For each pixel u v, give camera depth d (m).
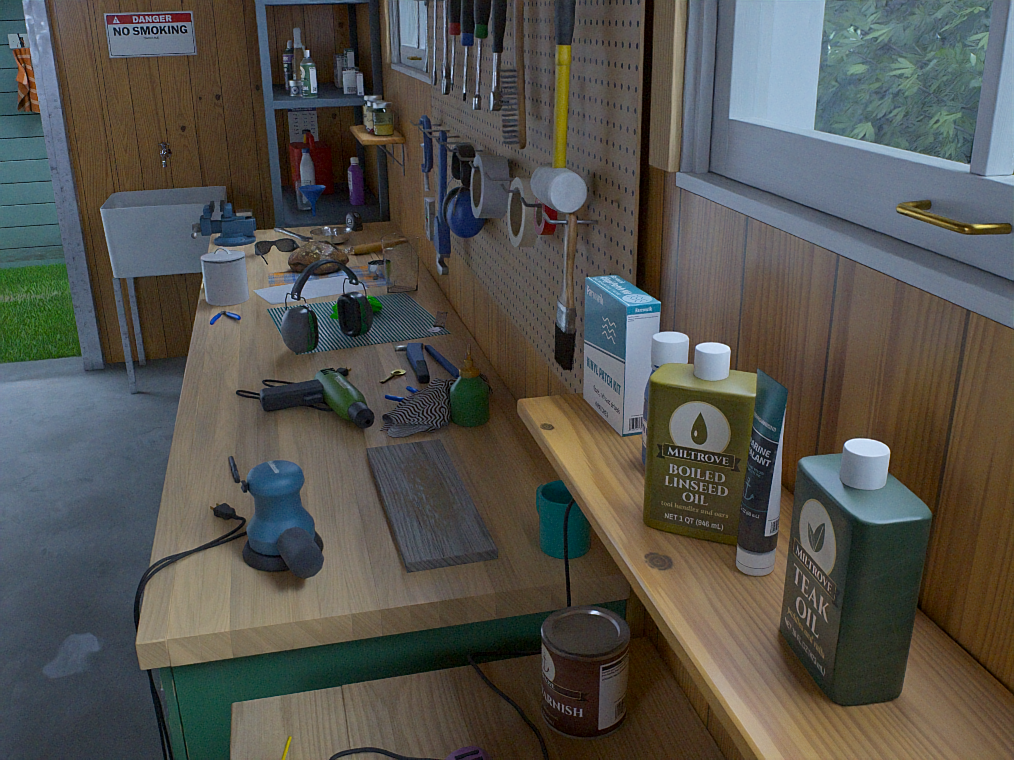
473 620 1.401
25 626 2.850
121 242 4.344
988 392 0.662
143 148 4.686
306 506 1.642
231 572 1.452
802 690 0.668
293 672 1.379
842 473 0.644
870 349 0.794
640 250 1.279
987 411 0.664
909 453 0.756
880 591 0.618
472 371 1.922
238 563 1.475
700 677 0.693
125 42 4.497
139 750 2.364
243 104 4.724
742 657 0.704
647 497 0.873
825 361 0.863
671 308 1.196
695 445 0.831
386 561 1.476
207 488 1.709
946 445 0.711
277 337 2.491
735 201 1.002
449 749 1.182
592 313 1.109
